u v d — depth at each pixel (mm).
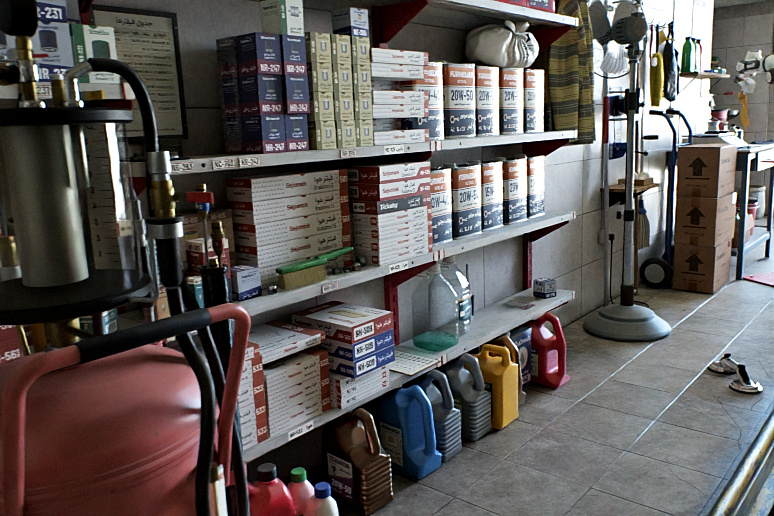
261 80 1595
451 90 2319
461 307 2440
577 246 3575
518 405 2545
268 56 1598
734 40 6820
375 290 2332
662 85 4107
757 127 6820
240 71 1623
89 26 1275
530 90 2752
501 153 2893
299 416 1798
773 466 2211
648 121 4214
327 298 2154
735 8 6765
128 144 1589
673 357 3031
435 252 2191
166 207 845
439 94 2275
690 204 4026
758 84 6748
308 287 1769
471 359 2310
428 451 2072
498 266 2961
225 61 1659
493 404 2381
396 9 2138
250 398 1663
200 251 1562
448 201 2333
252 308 1630
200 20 1708
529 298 2963
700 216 3998
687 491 1953
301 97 1684
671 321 3556
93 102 1470
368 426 1887
